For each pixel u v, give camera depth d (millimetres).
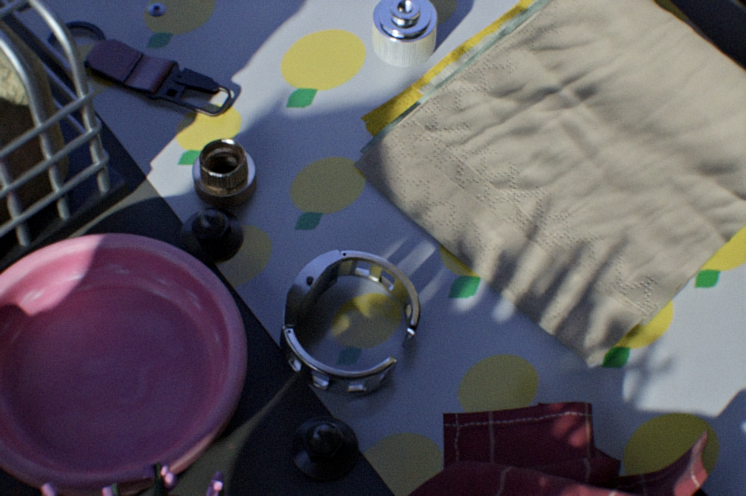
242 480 704
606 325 731
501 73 797
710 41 831
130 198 778
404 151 781
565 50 805
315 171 786
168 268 732
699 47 790
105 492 553
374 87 813
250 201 777
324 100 808
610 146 775
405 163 779
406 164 778
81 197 764
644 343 740
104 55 814
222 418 686
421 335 741
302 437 703
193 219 767
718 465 709
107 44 817
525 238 755
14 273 721
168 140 795
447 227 763
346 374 706
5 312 723
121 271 740
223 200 767
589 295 740
